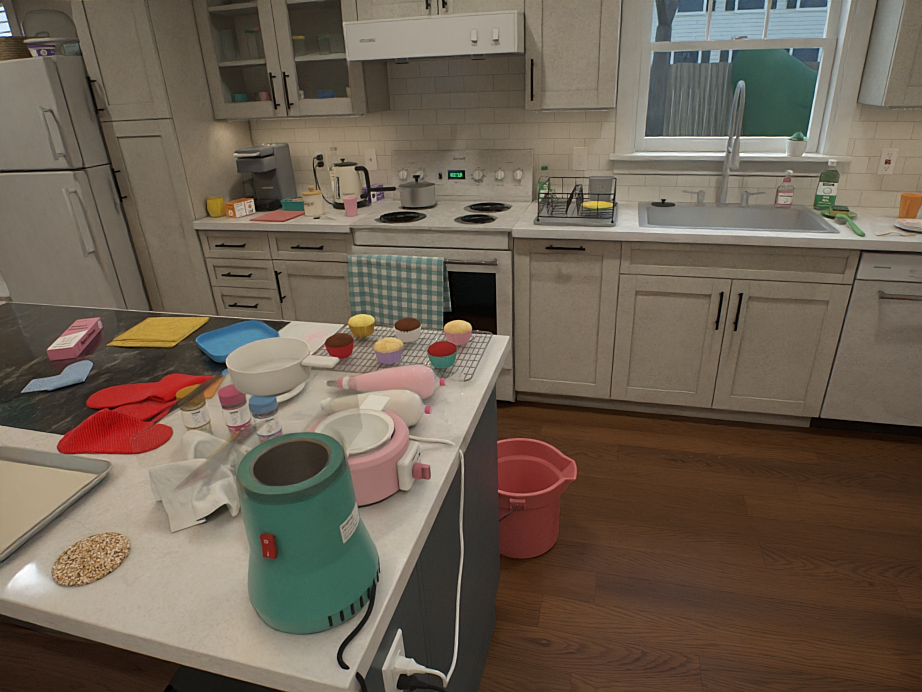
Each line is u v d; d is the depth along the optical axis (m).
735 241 2.250
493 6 2.402
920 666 1.538
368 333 1.423
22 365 1.383
